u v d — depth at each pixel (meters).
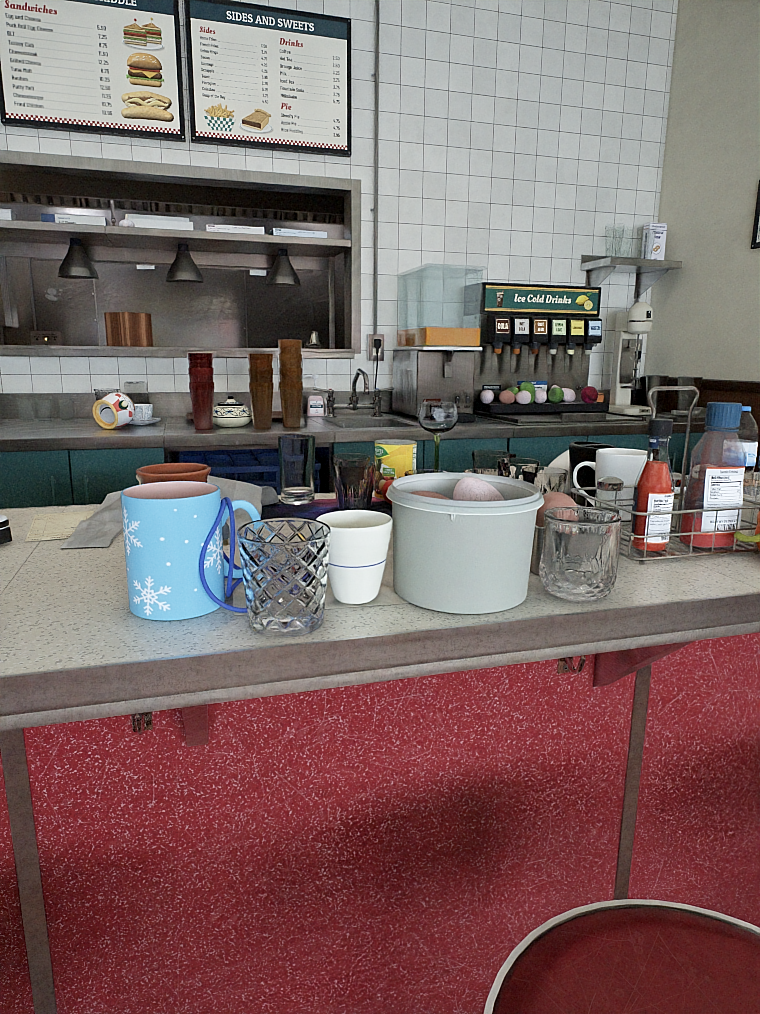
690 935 0.597
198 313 5.686
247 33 2.574
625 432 2.633
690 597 0.732
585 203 3.143
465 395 2.748
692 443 2.779
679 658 0.981
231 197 4.219
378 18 2.700
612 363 3.365
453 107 2.883
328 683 0.619
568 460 1.242
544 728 0.939
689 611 0.723
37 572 0.797
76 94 2.462
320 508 1.135
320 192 2.884
